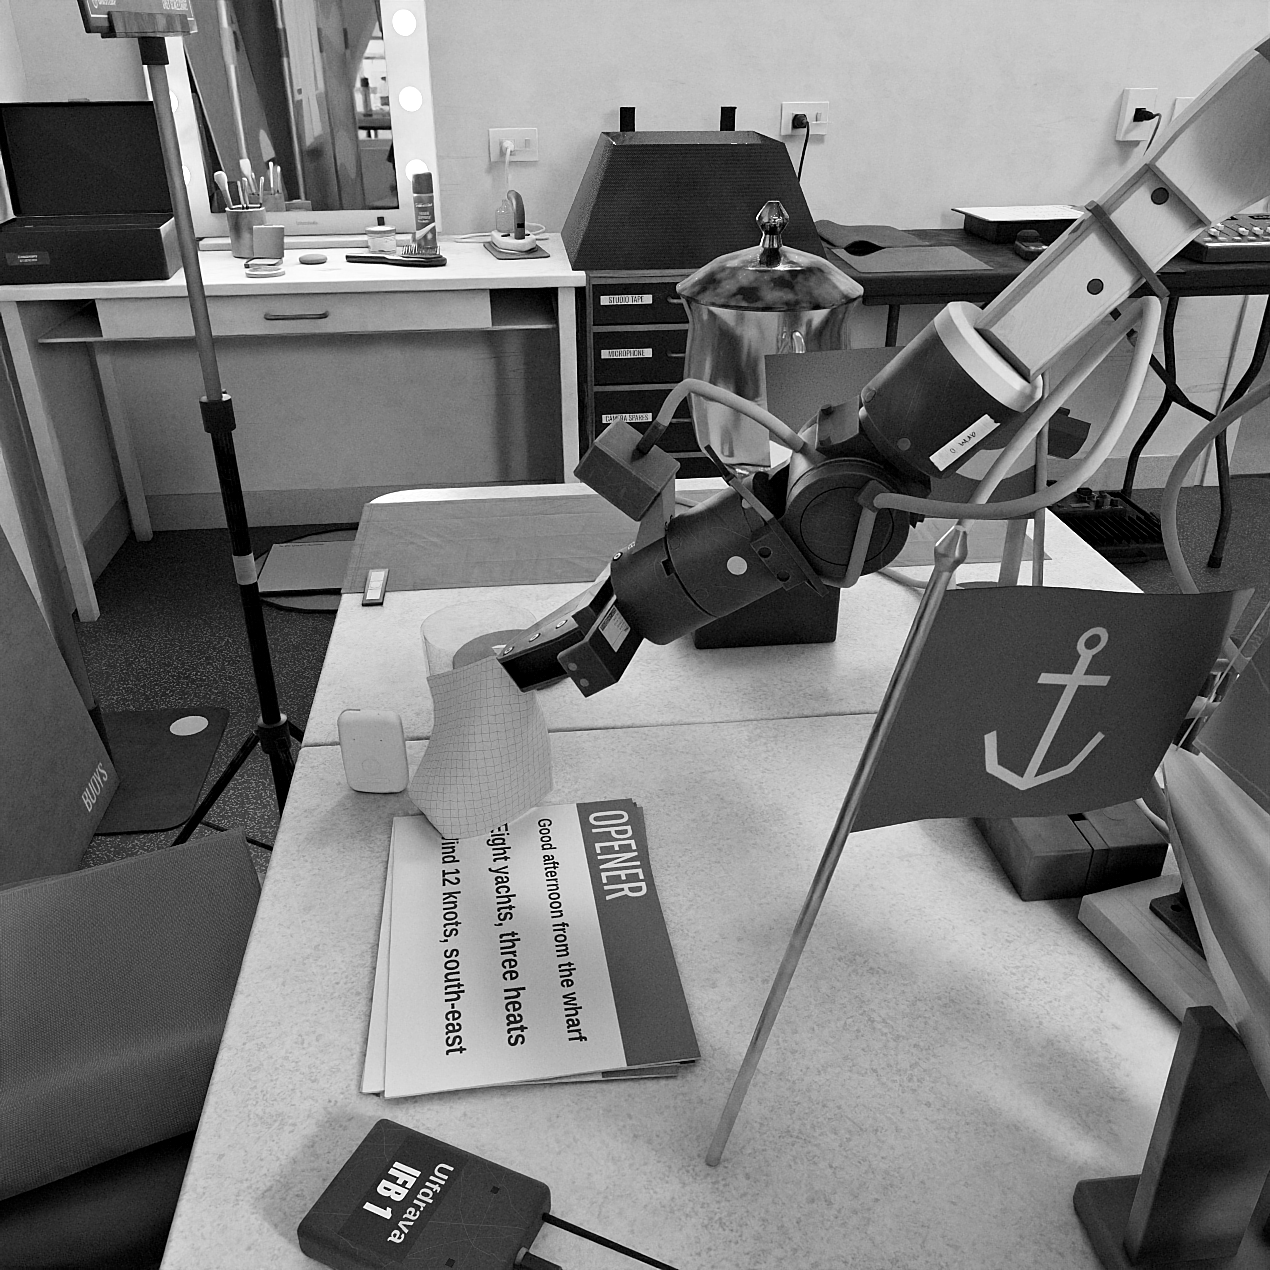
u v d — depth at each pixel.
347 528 3.092
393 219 2.696
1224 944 0.397
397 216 2.694
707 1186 0.489
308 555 2.919
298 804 0.732
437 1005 0.574
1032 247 2.533
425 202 2.564
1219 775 0.477
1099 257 0.457
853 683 0.863
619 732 0.804
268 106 2.559
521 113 2.729
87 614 2.622
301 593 2.742
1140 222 0.447
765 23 2.692
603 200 2.374
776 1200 0.483
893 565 1.049
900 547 0.534
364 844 0.695
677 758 0.775
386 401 3.018
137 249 2.294
